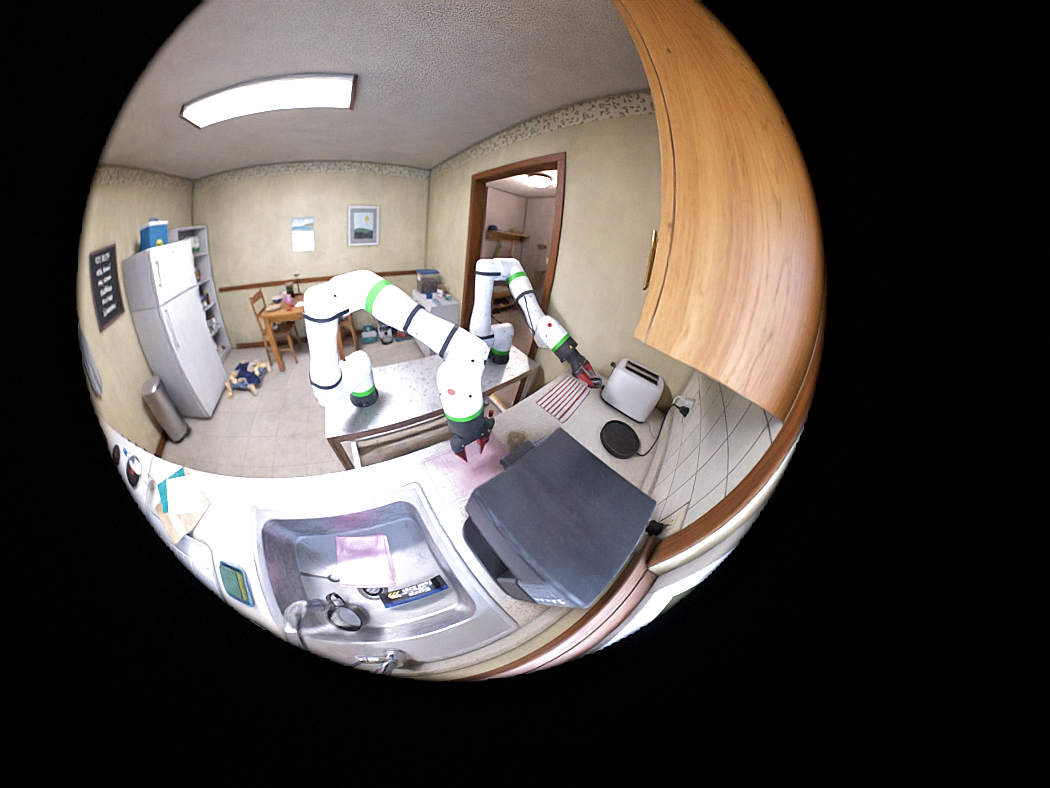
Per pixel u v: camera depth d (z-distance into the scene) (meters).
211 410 0.778
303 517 0.213
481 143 1.547
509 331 1.165
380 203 2.402
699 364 0.109
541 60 0.484
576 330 1.006
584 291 0.949
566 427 0.581
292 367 1.829
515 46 0.437
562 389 0.780
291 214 1.860
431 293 2.433
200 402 0.669
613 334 0.802
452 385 0.388
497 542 0.137
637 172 0.577
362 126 1.230
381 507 0.321
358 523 0.298
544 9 0.198
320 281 2.292
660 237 0.157
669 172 0.124
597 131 0.686
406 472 0.432
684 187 0.111
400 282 2.885
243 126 0.646
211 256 1.344
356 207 2.242
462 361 0.425
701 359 0.107
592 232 0.865
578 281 0.978
